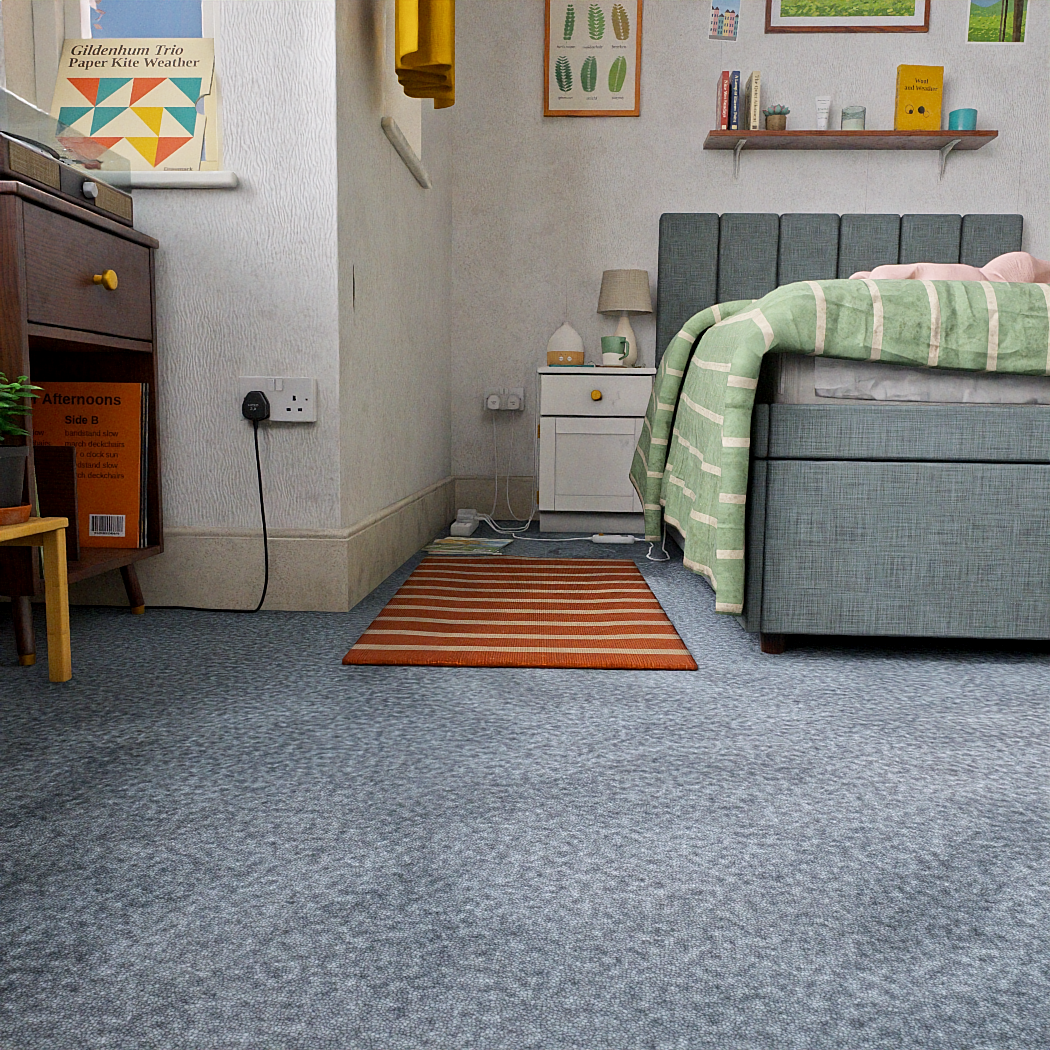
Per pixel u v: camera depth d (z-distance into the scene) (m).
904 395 1.538
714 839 0.910
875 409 1.519
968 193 3.393
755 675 1.487
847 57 3.358
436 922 0.756
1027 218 3.393
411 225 2.652
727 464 1.498
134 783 1.027
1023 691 1.420
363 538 2.044
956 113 3.254
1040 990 0.677
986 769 1.102
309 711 1.280
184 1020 0.631
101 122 1.890
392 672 1.476
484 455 3.584
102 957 0.702
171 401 1.898
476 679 1.444
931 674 1.507
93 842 0.886
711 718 1.273
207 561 1.916
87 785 1.020
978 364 1.475
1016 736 1.218
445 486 3.327
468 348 3.540
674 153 3.424
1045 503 1.524
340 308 1.876
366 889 0.806
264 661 1.530
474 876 0.832
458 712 1.284
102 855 0.861
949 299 1.491
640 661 1.523
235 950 0.713
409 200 2.613
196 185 1.824
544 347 3.526
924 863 0.867
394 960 0.703
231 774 1.056
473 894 0.800
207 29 1.938
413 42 1.874
